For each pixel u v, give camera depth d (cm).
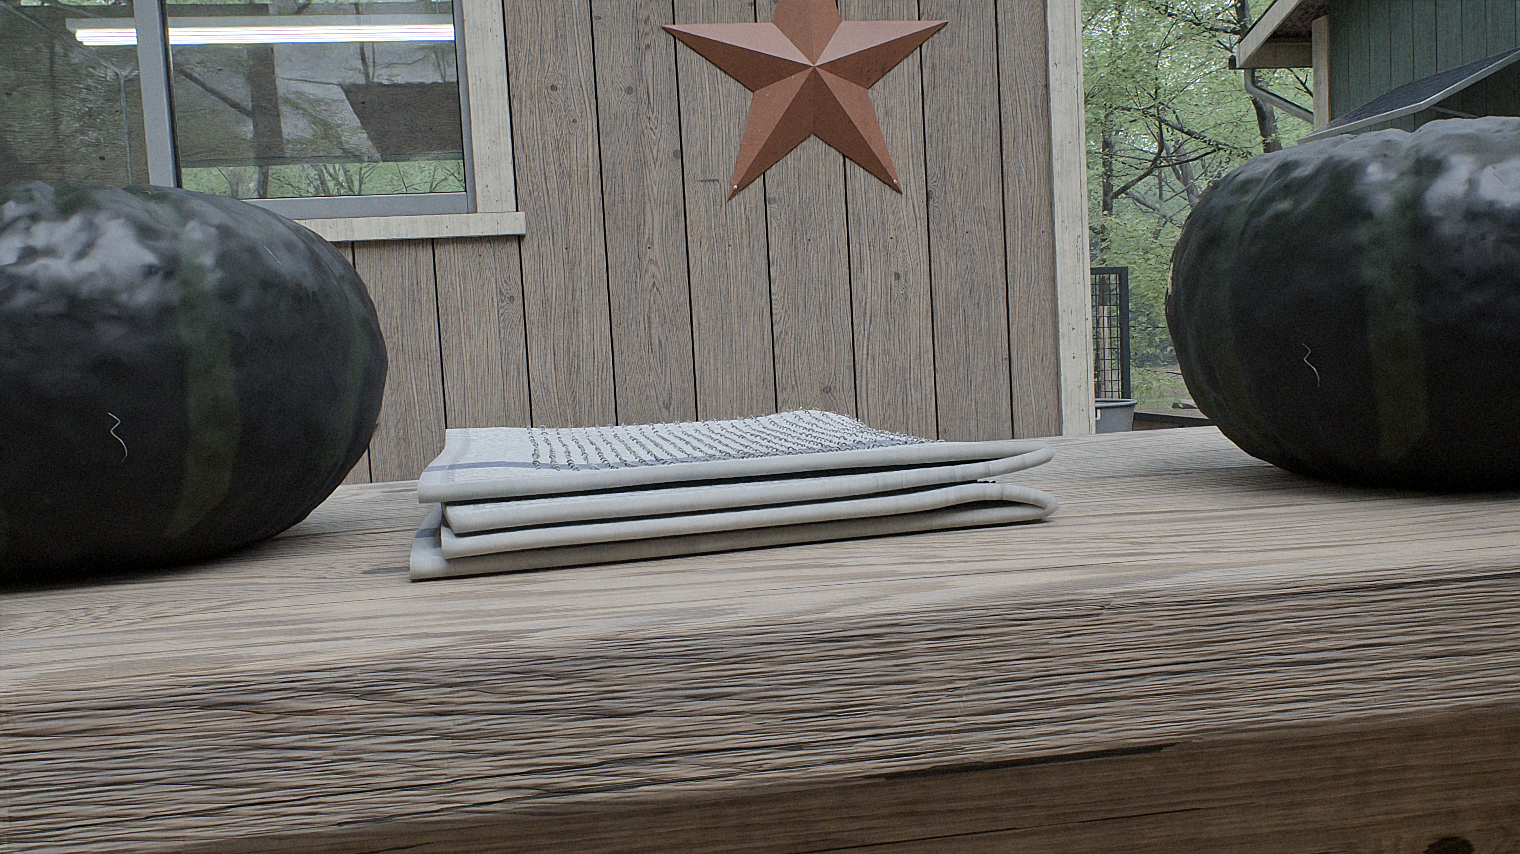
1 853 23.9
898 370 301.3
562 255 287.6
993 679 26.7
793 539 34.4
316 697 24.6
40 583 35.2
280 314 34.8
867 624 26.3
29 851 24.0
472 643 25.3
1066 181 302.9
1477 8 652.7
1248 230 38.4
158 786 24.3
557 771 25.4
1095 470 48.6
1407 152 35.9
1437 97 601.1
